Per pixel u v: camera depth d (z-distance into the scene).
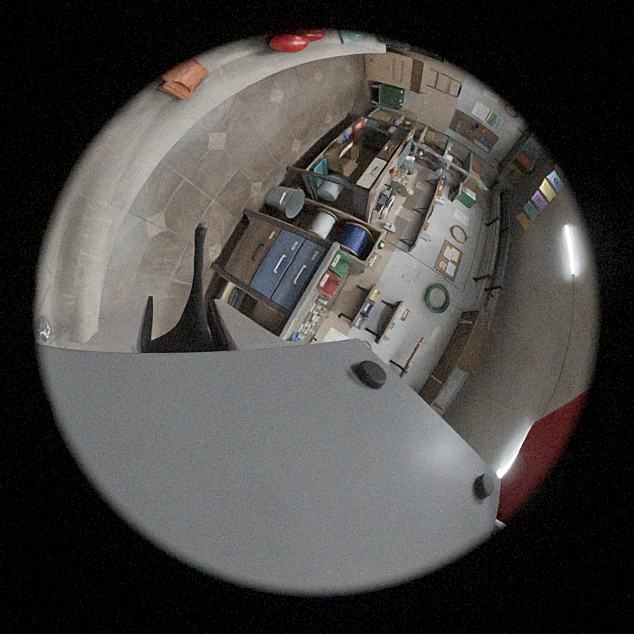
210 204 0.893
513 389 0.740
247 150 0.811
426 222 1.451
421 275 1.597
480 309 1.464
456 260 1.516
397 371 1.617
